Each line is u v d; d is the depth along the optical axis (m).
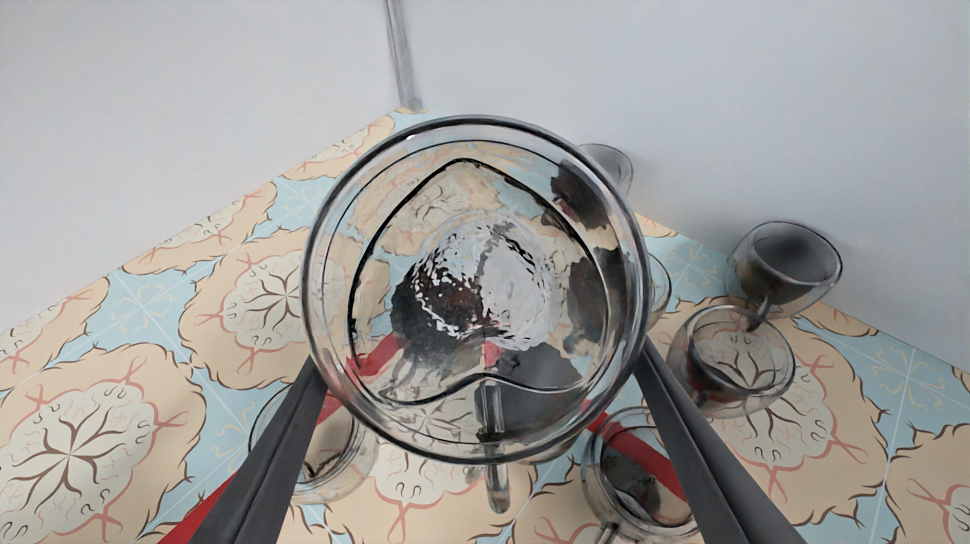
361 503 0.368
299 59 0.578
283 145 0.624
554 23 0.496
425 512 0.363
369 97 0.701
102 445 0.400
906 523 0.356
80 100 0.426
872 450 0.393
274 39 0.539
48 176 0.437
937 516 0.359
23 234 0.445
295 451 0.101
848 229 0.428
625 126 0.519
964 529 0.353
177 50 0.467
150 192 0.518
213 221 0.585
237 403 0.424
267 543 0.087
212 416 0.416
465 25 0.582
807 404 0.420
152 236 0.546
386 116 0.745
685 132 0.475
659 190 0.544
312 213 0.594
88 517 0.363
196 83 0.497
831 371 0.441
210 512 0.082
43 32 0.383
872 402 0.421
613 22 0.452
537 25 0.511
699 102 0.445
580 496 0.370
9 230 0.435
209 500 0.370
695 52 0.418
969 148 0.335
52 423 0.413
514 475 0.381
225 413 0.418
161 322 0.484
